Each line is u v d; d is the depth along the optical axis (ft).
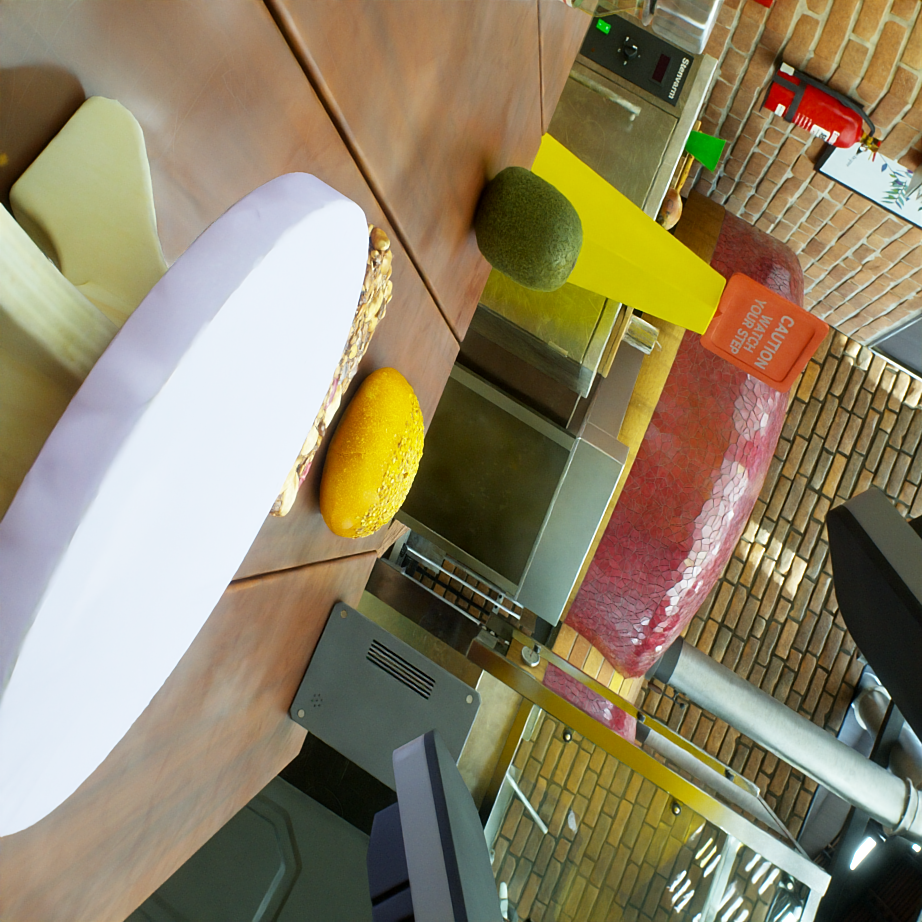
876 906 16.690
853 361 19.688
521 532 10.218
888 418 19.516
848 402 19.619
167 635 0.487
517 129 1.832
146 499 0.396
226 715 1.398
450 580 20.324
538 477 9.913
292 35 0.771
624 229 7.237
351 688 1.850
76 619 0.379
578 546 10.008
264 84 0.750
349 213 0.492
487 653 8.198
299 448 0.576
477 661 8.203
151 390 0.368
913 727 0.399
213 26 0.646
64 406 0.422
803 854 8.287
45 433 0.427
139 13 0.562
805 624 19.452
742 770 19.417
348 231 0.501
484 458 10.062
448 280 1.748
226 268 0.402
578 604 13.449
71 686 0.400
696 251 12.989
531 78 1.773
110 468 0.357
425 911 0.356
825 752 14.714
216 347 0.401
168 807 1.286
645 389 12.324
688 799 7.937
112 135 0.531
